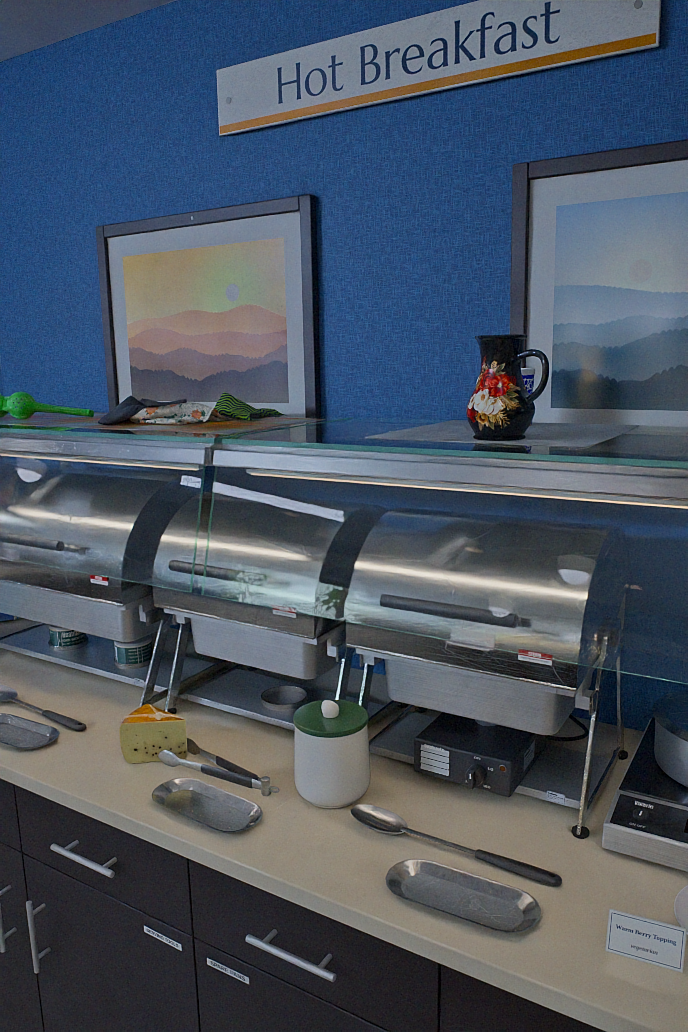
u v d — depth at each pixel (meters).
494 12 1.401
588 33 1.326
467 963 0.959
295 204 1.684
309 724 1.261
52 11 1.818
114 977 1.409
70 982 1.490
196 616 1.521
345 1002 1.116
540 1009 0.945
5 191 2.198
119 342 2.050
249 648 1.500
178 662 1.634
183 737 1.427
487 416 1.129
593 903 1.041
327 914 1.068
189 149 1.836
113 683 1.788
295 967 1.157
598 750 1.441
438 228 1.551
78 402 2.191
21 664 1.910
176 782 1.346
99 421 1.559
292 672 1.455
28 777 1.393
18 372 2.306
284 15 1.644
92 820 1.357
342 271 1.680
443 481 1.047
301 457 1.167
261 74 1.675
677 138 1.303
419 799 1.297
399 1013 1.066
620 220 1.361
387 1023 1.080
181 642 1.636
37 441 1.482
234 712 1.601
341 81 1.581
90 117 1.981
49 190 2.104
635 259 1.360
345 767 1.248
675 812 1.141
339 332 1.711
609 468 0.961
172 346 1.955
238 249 1.798
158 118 1.868
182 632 1.636
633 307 1.375
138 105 1.893
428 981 1.029
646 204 1.335
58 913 1.468
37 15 1.837
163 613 1.652
